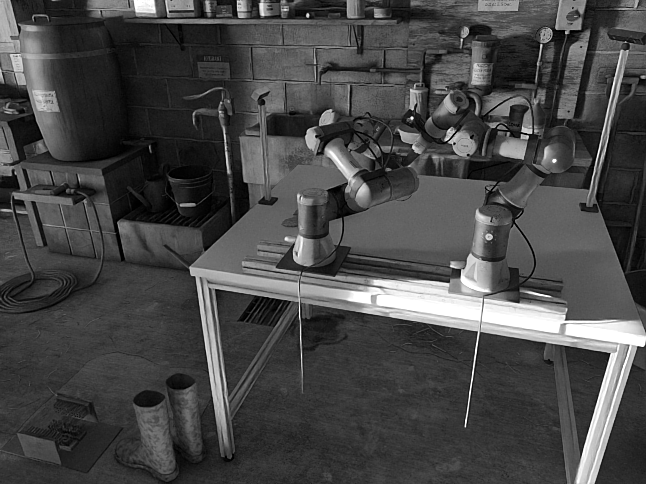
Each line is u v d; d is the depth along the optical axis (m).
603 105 2.840
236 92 3.384
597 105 2.848
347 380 2.441
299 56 3.172
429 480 1.957
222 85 3.390
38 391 2.413
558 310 1.362
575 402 2.292
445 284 1.463
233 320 2.877
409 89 3.060
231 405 2.009
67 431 2.141
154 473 1.974
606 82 2.766
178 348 2.671
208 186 3.341
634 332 1.323
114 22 3.405
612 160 2.948
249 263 1.598
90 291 3.167
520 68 2.852
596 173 1.928
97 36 3.087
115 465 2.041
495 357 2.565
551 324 1.372
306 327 2.809
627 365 1.368
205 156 3.653
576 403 2.286
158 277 3.298
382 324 2.820
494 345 2.647
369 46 3.038
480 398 2.323
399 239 1.800
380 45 3.019
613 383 1.403
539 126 2.499
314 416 2.248
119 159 3.330
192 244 3.254
